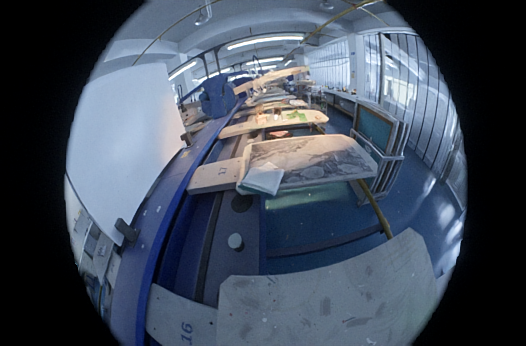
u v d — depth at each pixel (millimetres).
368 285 213
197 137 1284
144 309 187
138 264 306
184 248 591
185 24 1443
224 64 7736
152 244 387
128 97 354
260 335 195
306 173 580
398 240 253
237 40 1136
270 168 635
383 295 168
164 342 128
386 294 165
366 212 1225
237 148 1073
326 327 178
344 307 200
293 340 174
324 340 153
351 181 1407
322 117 1144
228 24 2244
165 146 841
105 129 227
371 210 1219
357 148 674
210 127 1459
